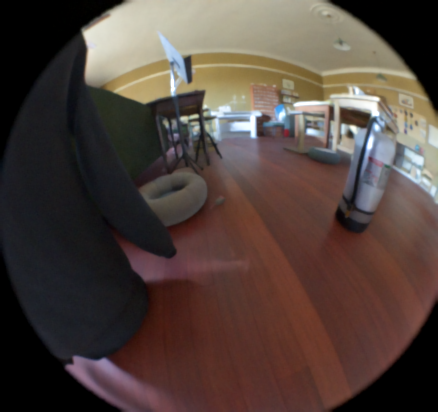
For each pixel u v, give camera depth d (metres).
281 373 0.096
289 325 0.196
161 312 0.242
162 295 0.285
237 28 0.987
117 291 0.138
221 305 0.265
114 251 0.171
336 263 0.297
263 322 0.217
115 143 0.525
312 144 2.411
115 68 1.269
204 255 0.402
